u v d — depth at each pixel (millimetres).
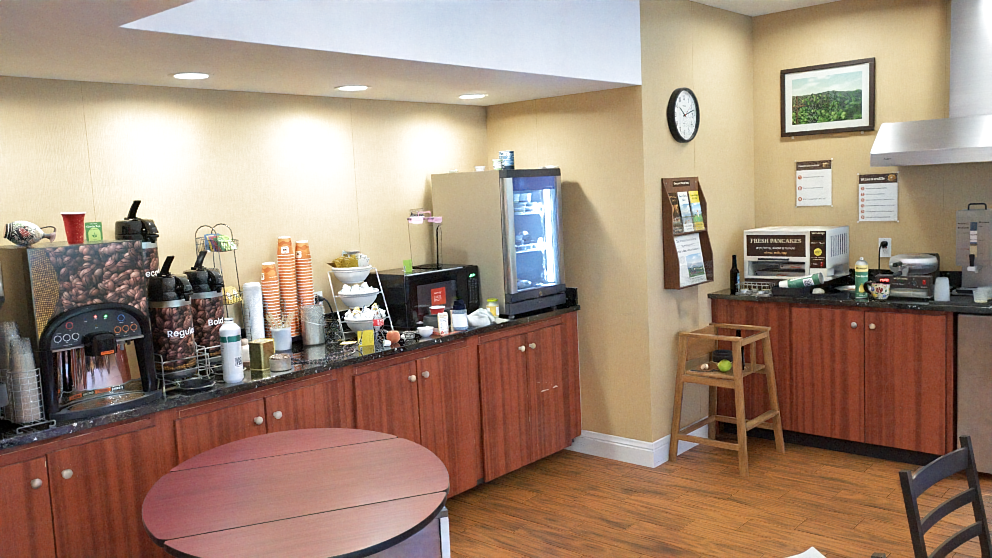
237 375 3302
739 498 4228
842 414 4735
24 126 3295
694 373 4732
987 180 4722
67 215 3021
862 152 5131
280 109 4147
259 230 4081
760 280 5138
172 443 3107
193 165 3817
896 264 4456
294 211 4227
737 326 4894
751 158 5552
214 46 2801
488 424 4386
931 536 3710
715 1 4939
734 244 5413
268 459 2771
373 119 4588
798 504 4120
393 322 4385
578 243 4910
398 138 4728
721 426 5363
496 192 4523
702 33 4997
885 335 4536
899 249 5057
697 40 4955
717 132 5185
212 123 3879
